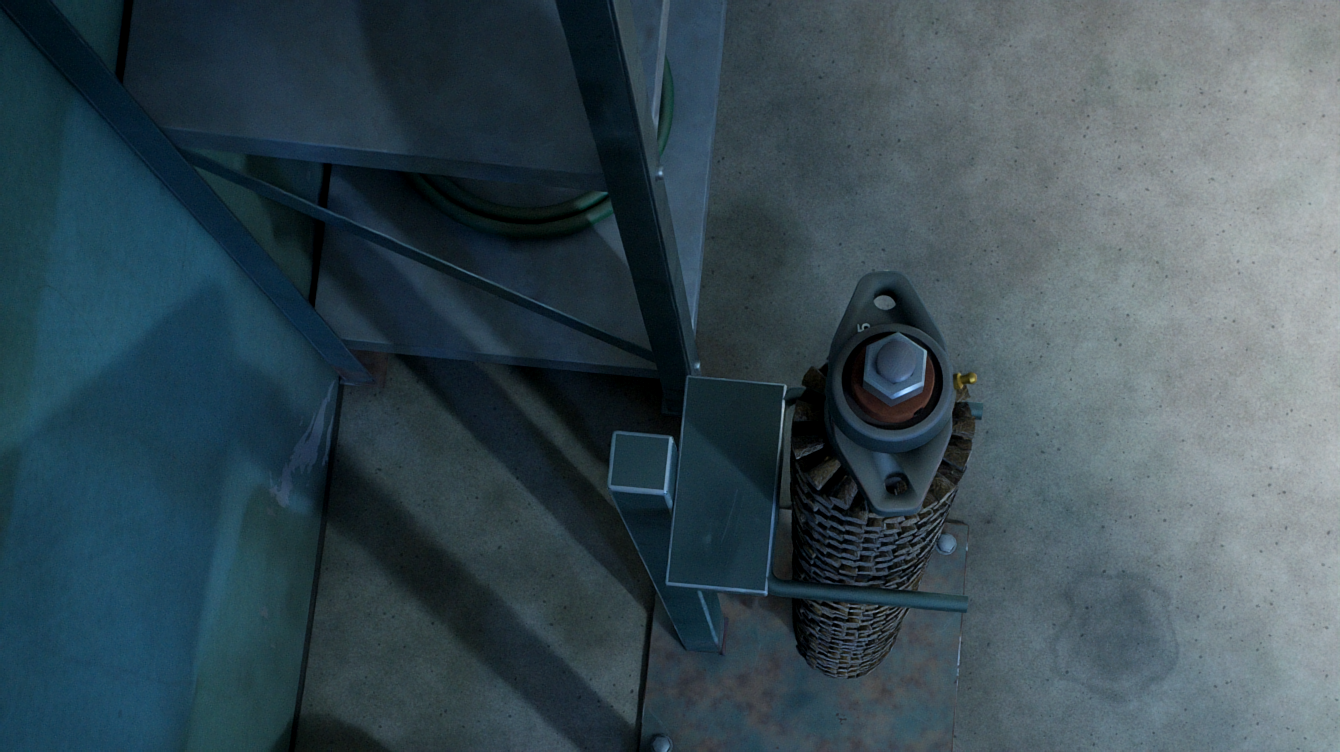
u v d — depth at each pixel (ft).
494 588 5.476
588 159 3.762
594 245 5.214
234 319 4.616
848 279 5.650
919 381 2.451
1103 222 5.685
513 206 5.190
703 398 3.318
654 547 3.703
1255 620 5.473
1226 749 5.406
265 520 4.982
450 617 5.460
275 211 4.876
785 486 5.536
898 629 4.423
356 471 5.535
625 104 3.383
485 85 3.787
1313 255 5.669
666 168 5.255
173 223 4.175
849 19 5.793
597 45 3.159
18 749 3.608
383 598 5.468
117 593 4.015
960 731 5.410
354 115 3.774
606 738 5.400
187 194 4.103
